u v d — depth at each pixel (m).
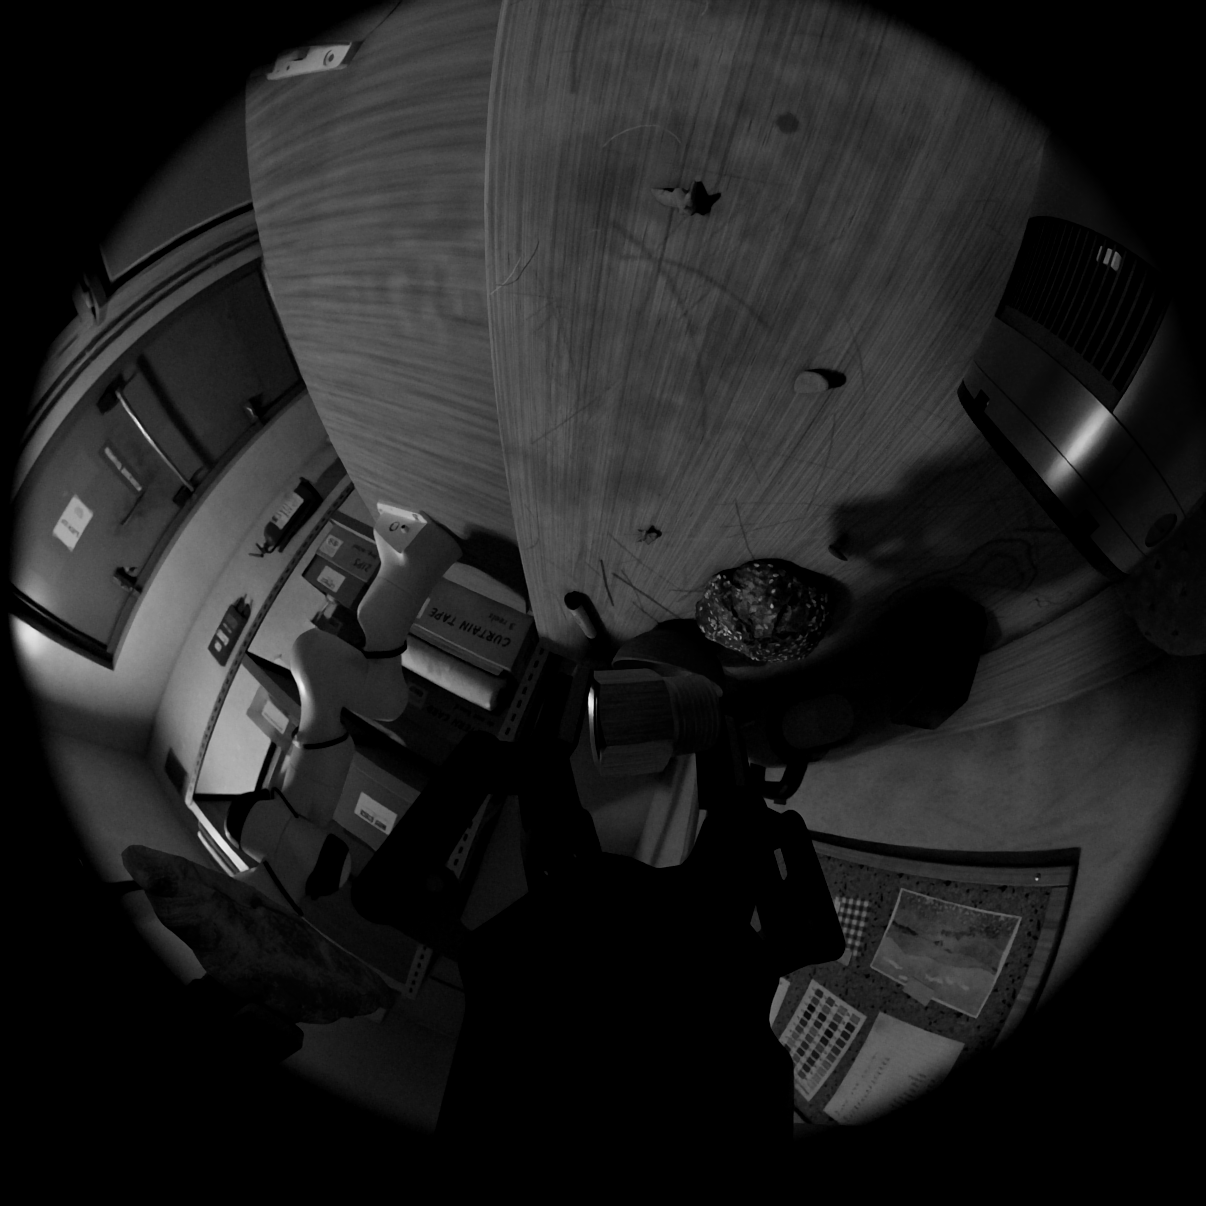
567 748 0.095
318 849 0.249
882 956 0.115
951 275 0.054
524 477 0.225
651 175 0.067
